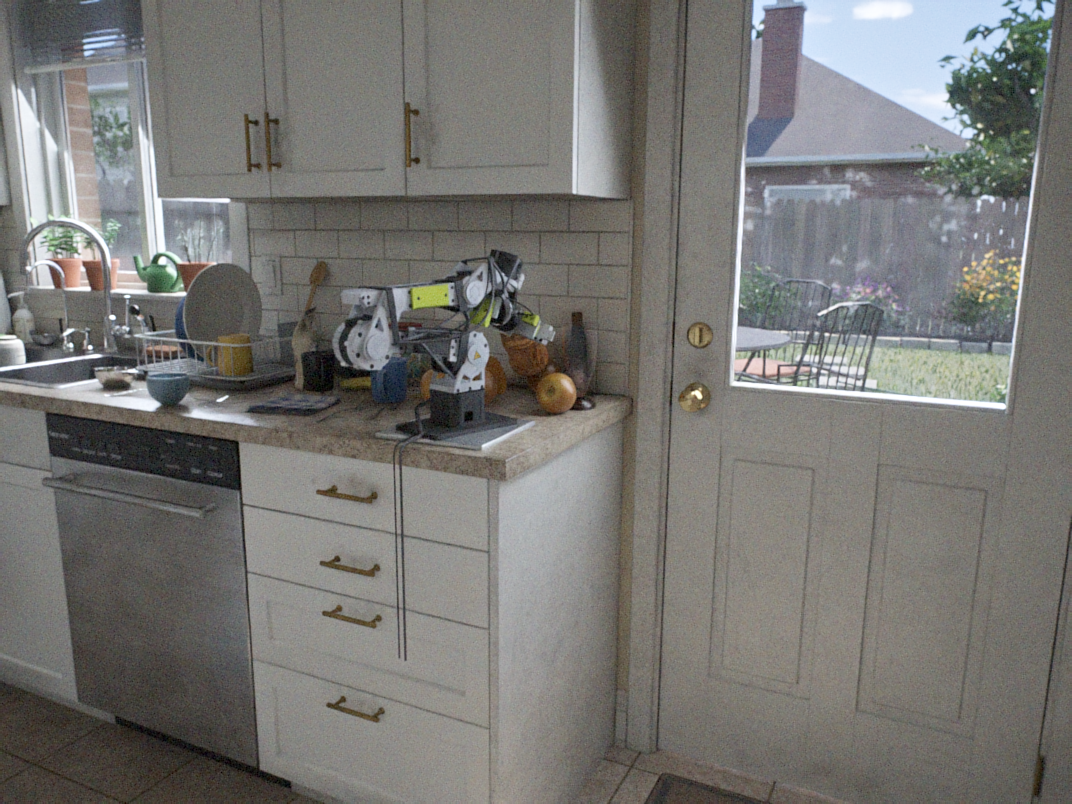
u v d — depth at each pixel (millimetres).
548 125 1662
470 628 1575
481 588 1548
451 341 1578
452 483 1534
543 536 1686
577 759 1981
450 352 1579
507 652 1590
